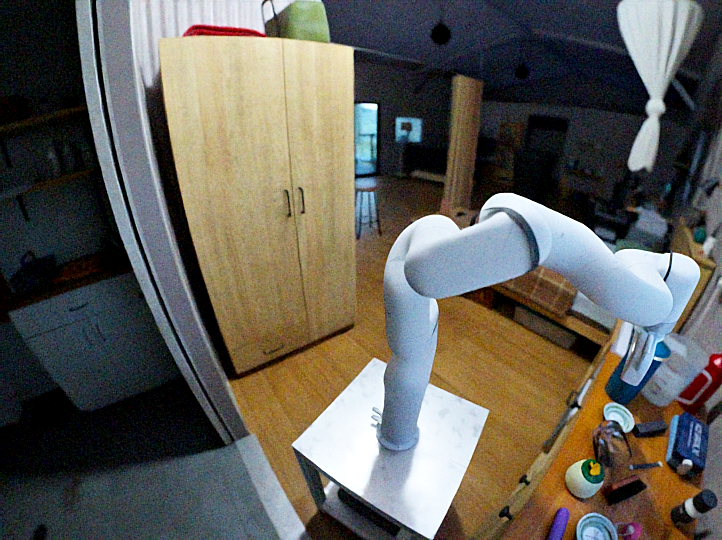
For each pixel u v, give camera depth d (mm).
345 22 4222
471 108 3468
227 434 1209
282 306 1613
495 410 1417
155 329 1348
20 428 1032
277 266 1489
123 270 1137
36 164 952
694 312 946
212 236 1212
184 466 1109
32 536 583
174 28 1117
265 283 1485
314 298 1737
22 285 892
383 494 557
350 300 1939
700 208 1224
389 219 4363
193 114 954
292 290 1612
